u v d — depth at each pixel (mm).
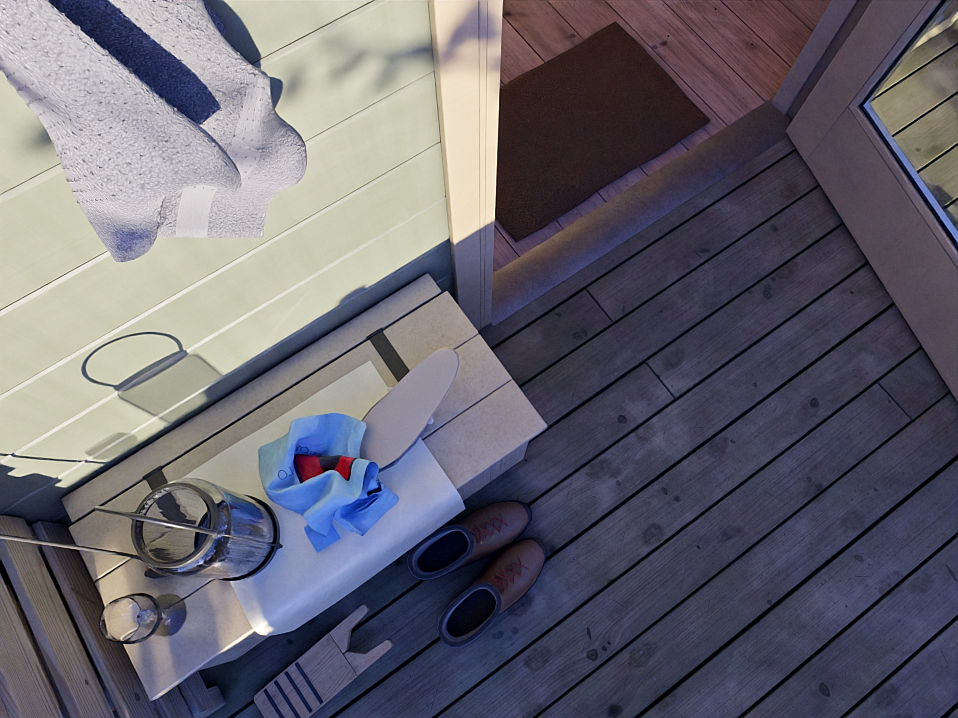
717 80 1998
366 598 1531
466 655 1492
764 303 1763
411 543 1250
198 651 1082
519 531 1516
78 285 781
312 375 1233
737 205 1860
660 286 1781
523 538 1572
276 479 1108
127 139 456
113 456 1164
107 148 459
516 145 1922
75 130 447
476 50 834
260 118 609
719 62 2020
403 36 765
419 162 989
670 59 2025
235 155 602
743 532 1573
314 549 1130
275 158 634
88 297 807
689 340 1730
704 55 2029
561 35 2057
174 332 971
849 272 1790
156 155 468
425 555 1513
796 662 1482
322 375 1233
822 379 1694
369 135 872
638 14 2082
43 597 1058
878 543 1563
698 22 2071
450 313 1271
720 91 1985
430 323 1265
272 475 1117
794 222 1841
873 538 1567
